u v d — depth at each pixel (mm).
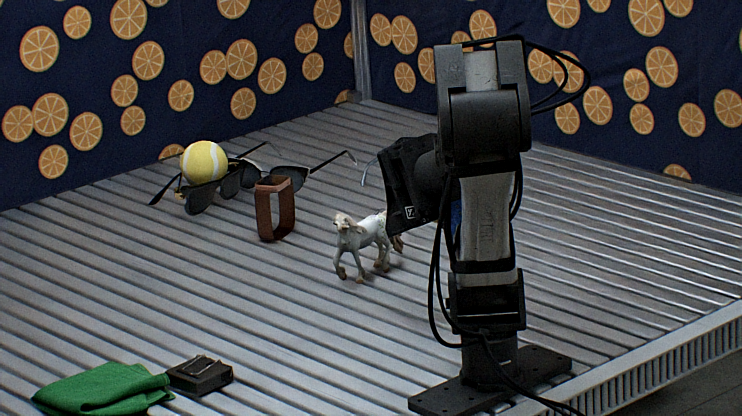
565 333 2393
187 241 2765
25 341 2474
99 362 2400
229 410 2253
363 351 2381
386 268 2603
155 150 3091
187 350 2417
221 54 3137
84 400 2231
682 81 2821
